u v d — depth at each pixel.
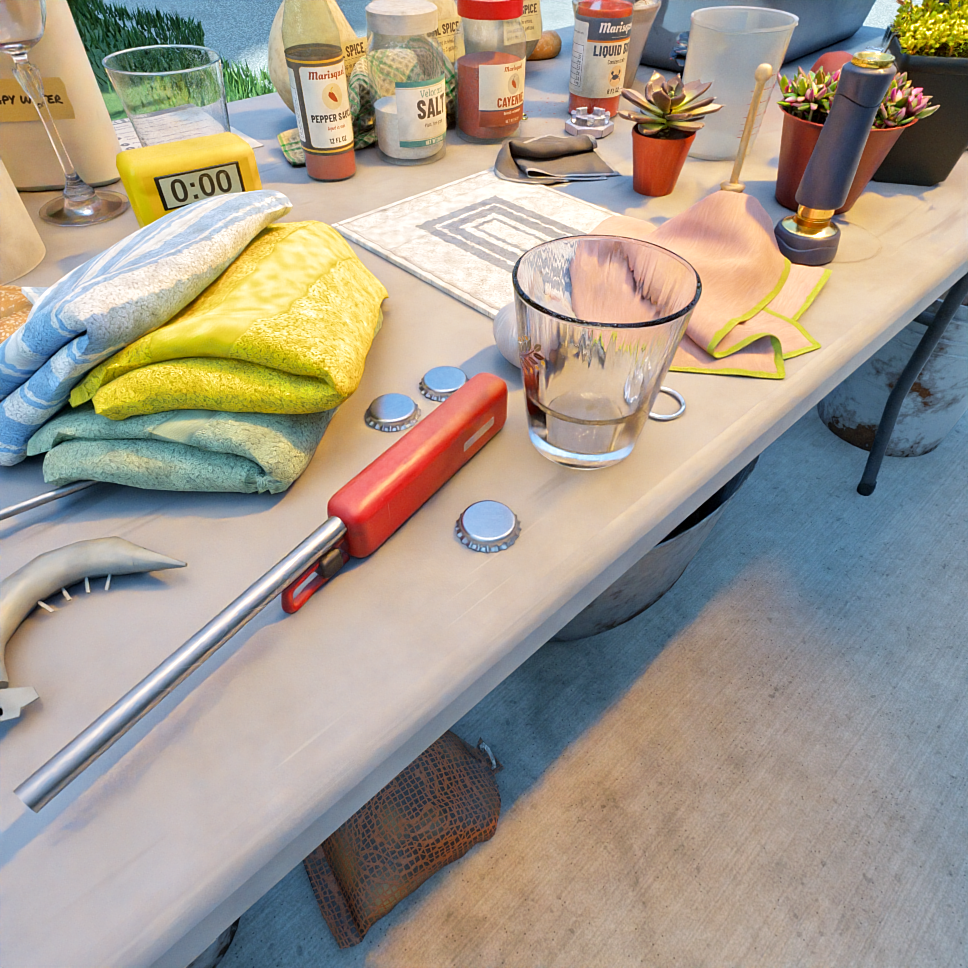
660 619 1.148
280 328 0.306
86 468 0.305
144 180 0.449
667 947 0.816
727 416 0.376
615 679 1.067
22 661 0.265
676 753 0.983
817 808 0.931
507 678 1.068
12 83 0.537
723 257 0.471
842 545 1.269
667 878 0.868
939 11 0.552
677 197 0.596
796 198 0.491
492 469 0.344
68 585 0.284
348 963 0.803
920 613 1.161
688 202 0.589
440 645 0.270
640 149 0.573
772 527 1.301
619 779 0.956
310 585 0.285
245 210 0.367
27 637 0.272
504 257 0.505
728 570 1.225
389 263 0.506
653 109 0.559
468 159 0.663
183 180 0.461
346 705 0.251
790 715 1.026
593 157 0.662
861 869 0.878
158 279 0.305
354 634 0.273
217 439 0.305
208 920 0.217
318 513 0.322
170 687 0.230
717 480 0.368
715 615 1.155
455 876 0.868
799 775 0.962
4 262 0.473
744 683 1.064
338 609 0.282
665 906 0.846
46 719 0.248
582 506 0.325
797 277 0.476
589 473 0.342
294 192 0.602
